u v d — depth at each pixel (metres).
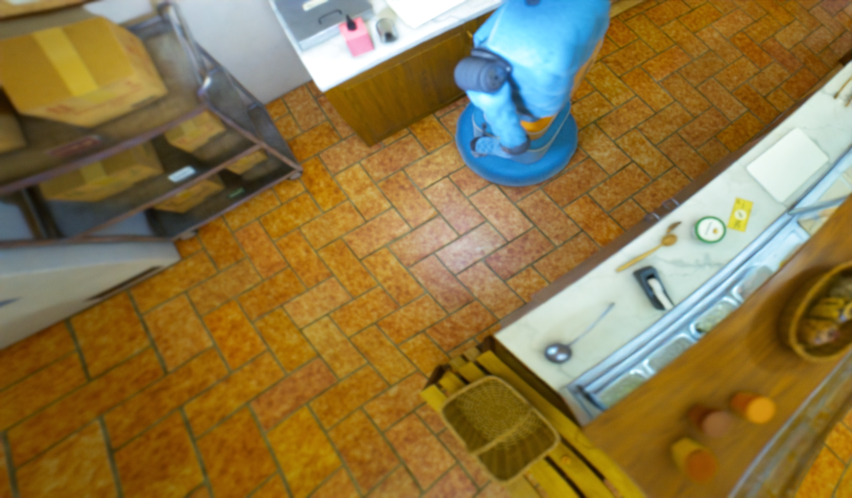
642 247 1.389
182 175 1.360
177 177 1.349
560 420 1.341
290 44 1.933
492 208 2.181
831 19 3.389
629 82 2.712
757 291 0.993
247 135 1.406
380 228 1.996
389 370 1.653
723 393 0.845
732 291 1.375
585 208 2.285
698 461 0.696
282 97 2.185
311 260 1.823
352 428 1.498
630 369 1.240
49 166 0.958
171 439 1.387
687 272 1.375
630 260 1.360
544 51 1.213
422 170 2.193
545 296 1.604
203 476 1.364
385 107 1.851
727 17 3.141
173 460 1.368
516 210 2.203
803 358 0.918
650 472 0.729
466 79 1.177
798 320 0.964
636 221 2.305
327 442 1.459
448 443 1.545
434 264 1.974
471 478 1.500
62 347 1.448
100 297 1.480
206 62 1.605
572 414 1.656
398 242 1.984
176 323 1.536
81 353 1.449
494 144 1.515
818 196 1.609
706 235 1.395
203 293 1.610
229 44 1.634
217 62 1.555
